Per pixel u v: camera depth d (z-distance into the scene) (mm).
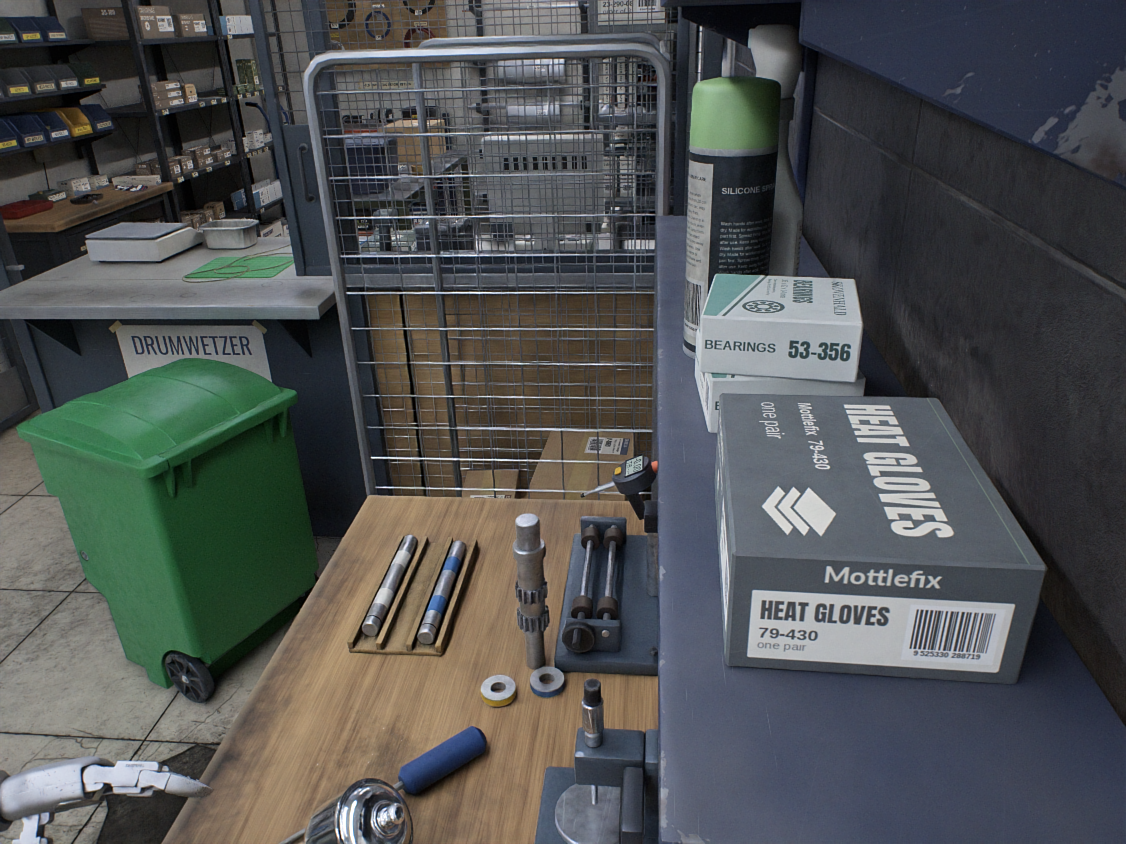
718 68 2231
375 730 1024
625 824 744
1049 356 427
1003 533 343
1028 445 449
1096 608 379
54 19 4168
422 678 1102
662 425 577
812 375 536
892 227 710
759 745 324
